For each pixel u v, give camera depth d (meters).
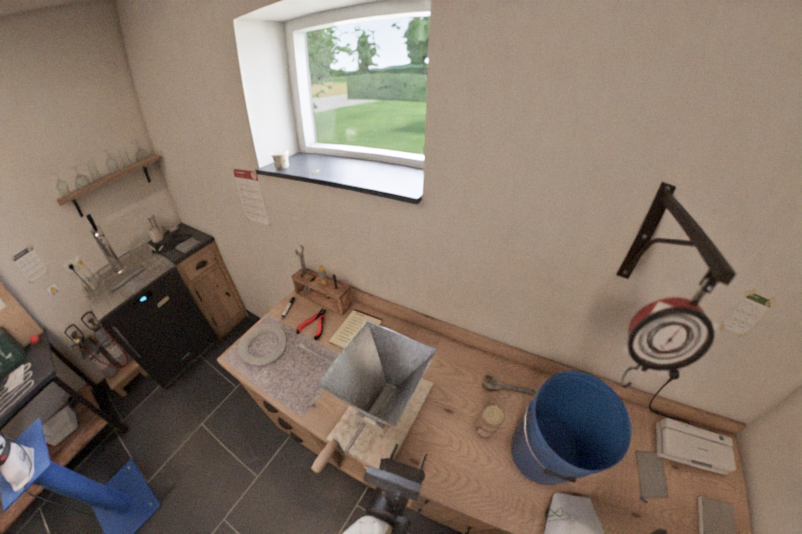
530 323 0.938
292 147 1.270
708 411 0.716
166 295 1.543
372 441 0.810
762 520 0.373
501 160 0.682
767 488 0.419
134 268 1.488
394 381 0.881
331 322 1.223
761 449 0.519
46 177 0.992
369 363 0.835
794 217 0.332
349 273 1.263
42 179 0.973
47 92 0.823
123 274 1.437
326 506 1.277
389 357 0.851
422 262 1.020
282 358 1.064
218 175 1.343
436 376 1.019
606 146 0.532
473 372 1.029
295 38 0.962
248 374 0.995
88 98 1.058
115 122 1.277
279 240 1.393
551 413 0.845
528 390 0.948
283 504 1.261
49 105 0.864
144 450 1.353
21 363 0.904
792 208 0.328
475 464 0.762
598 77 0.457
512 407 0.908
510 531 0.597
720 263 0.275
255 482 1.338
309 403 0.921
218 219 1.621
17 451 0.532
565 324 0.867
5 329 0.867
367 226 1.045
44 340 1.063
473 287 0.973
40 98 0.800
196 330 1.826
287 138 1.221
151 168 1.635
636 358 0.421
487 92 0.596
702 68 0.327
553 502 0.624
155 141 1.519
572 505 0.596
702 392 0.698
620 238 0.629
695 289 0.571
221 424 1.597
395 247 1.040
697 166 0.436
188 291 1.695
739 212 0.419
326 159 1.184
